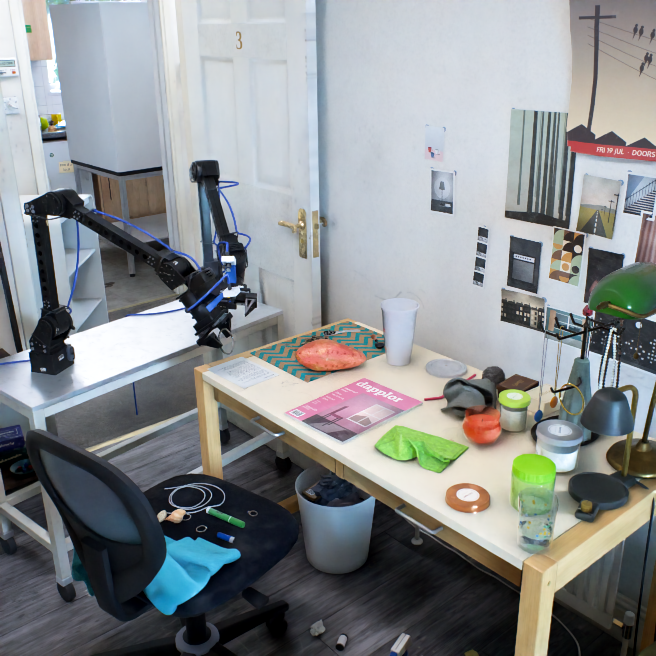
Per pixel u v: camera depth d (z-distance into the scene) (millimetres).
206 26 2871
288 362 2284
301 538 2728
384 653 2230
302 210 2700
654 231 1878
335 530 2461
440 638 2280
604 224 1976
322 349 2180
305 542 2579
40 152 4267
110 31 4935
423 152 2384
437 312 2512
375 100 2484
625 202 1917
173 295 5143
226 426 3324
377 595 2454
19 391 2279
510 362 2331
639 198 1886
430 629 2314
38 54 5955
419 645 2256
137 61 5106
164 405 3683
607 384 2092
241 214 3008
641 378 2010
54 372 2375
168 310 2895
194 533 1956
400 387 2123
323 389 2119
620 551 2032
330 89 2631
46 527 2808
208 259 2756
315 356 2181
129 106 5154
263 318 2815
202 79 2984
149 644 2105
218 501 2080
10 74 4043
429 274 2496
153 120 5295
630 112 1844
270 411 2005
